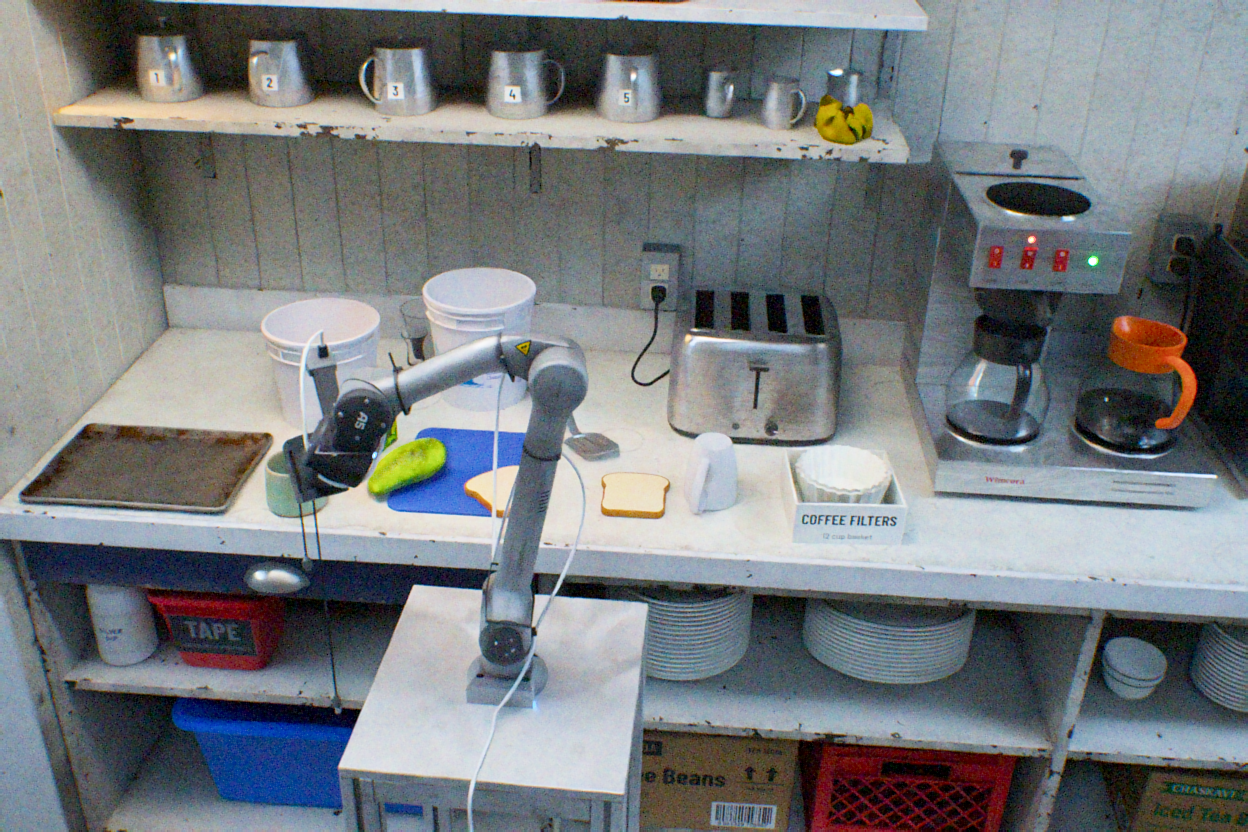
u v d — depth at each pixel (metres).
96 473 1.930
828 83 2.112
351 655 2.107
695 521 1.850
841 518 1.783
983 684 2.078
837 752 2.084
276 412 2.123
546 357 1.351
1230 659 1.985
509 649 1.491
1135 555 1.797
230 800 2.283
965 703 2.035
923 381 2.114
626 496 1.884
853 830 2.173
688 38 2.094
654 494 1.891
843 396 2.226
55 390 2.011
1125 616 1.807
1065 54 2.058
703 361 1.996
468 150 2.222
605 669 1.612
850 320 2.308
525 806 1.450
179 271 2.382
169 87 1.997
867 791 2.326
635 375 2.282
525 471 1.424
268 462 1.835
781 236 2.253
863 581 1.772
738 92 2.131
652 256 2.236
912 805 2.134
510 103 1.954
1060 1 2.020
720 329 2.012
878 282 2.281
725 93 1.990
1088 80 2.076
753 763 2.155
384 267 2.344
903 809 2.301
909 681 2.047
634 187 2.229
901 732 1.970
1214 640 2.011
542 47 1.954
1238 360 1.990
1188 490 1.878
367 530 1.811
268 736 2.125
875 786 2.351
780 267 2.283
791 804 2.305
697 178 2.213
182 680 2.041
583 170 2.221
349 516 1.840
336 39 2.141
